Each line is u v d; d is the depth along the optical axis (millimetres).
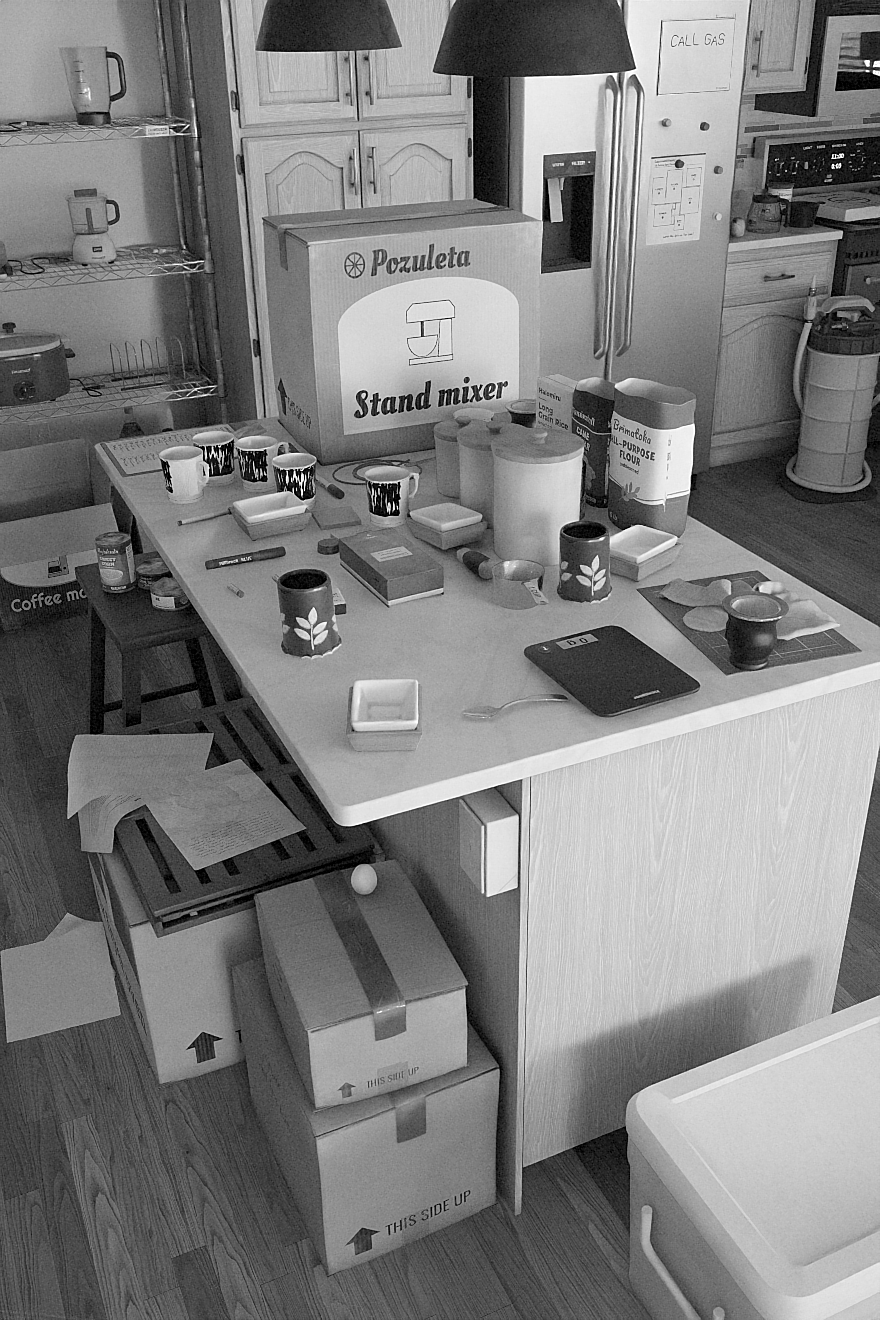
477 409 2595
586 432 2297
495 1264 1974
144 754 2476
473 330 2557
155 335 4498
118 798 2336
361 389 2521
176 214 4349
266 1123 2153
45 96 4024
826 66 4713
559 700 1710
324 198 3909
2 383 4018
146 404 4212
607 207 4114
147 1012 2210
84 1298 1935
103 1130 2218
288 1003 1871
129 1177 2130
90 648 2875
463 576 2080
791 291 4837
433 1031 1852
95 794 2361
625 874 1801
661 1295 1822
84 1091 2297
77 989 2530
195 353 4525
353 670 1803
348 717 1619
